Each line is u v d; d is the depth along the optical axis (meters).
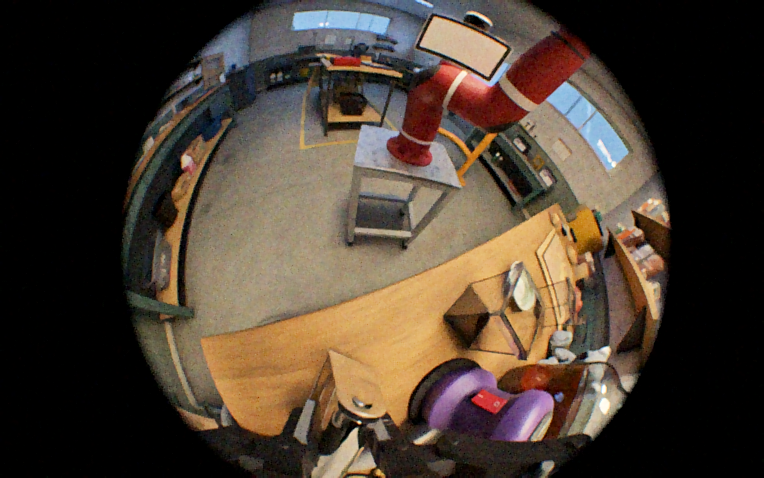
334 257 1.012
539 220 0.435
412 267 1.157
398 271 1.113
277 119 1.411
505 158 2.164
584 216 0.650
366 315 0.162
